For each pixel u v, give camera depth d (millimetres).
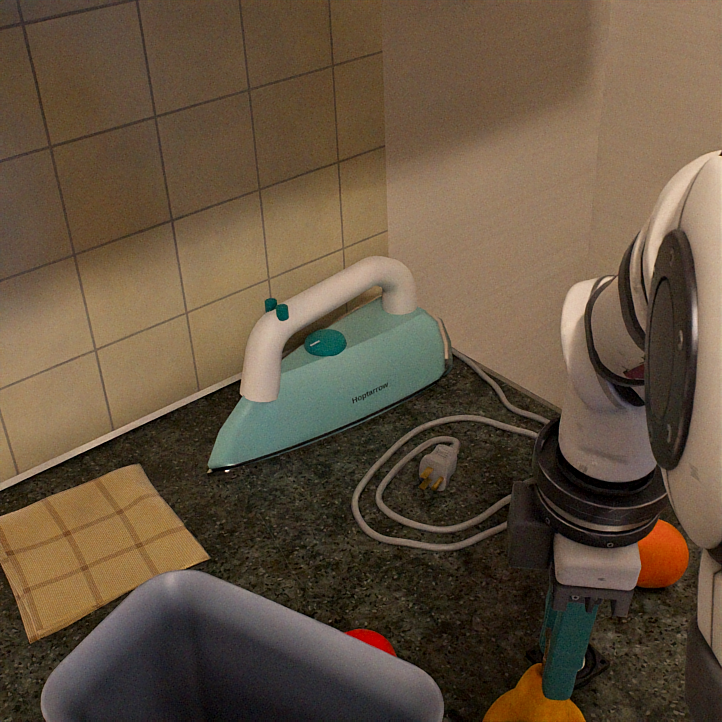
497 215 1247
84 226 873
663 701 700
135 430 998
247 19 894
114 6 810
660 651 737
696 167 245
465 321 1293
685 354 150
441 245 1202
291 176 999
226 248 983
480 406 1005
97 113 838
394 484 910
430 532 853
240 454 927
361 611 783
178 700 660
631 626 758
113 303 925
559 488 472
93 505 896
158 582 629
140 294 940
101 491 910
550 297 1395
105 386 957
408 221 1148
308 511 885
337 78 987
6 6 756
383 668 569
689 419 152
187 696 666
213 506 896
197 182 930
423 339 1005
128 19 822
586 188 1346
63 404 934
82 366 931
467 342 1314
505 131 1193
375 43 1000
